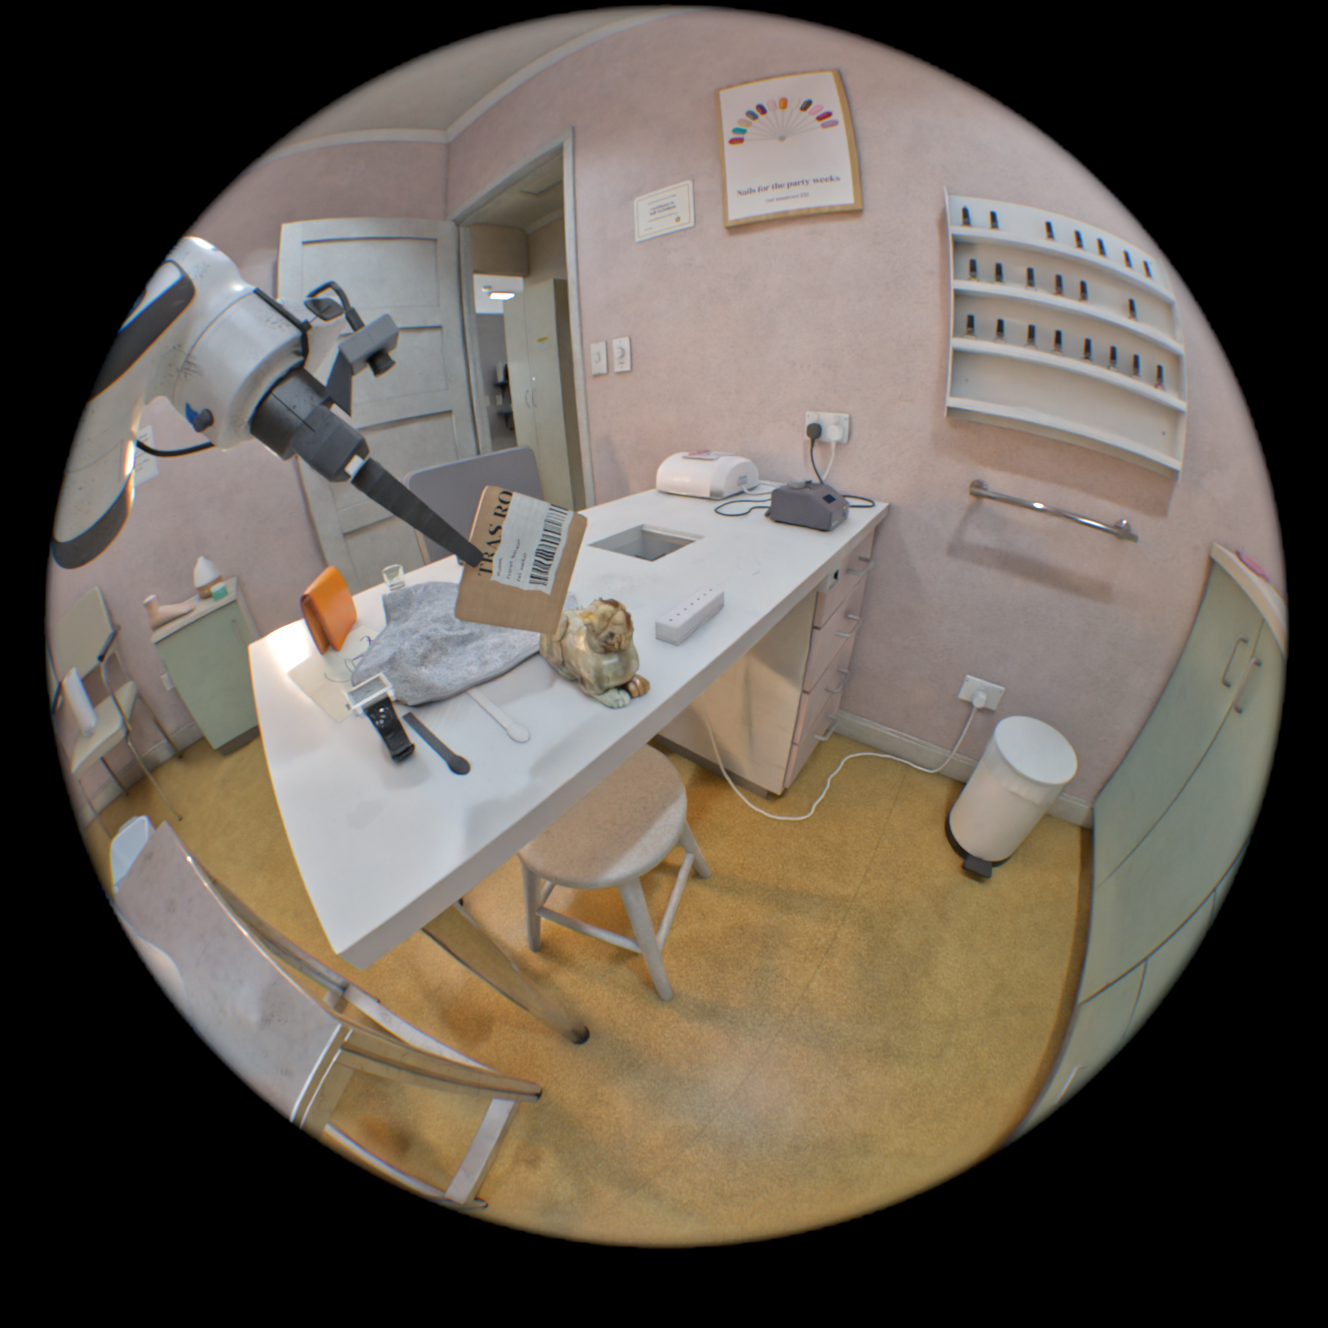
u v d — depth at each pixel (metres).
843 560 0.808
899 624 1.073
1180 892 0.275
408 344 1.530
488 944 0.331
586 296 1.219
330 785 0.271
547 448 3.264
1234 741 0.273
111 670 0.815
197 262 0.076
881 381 0.843
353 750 0.307
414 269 1.385
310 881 0.198
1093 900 0.638
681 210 0.889
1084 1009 0.349
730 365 1.056
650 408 1.281
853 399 0.905
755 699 0.984
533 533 0.303
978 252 0.554
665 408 1.247
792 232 0.776
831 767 1.212
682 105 0.677
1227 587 0.375
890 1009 0.602
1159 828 0.449
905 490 0.923
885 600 1.074
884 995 0.632
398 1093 0.422
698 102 0.651
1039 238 0.442
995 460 0.757
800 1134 0.403
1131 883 0.462
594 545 0.741
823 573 0.636
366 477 0.196
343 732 0.326
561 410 2.986
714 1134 0.426
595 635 0.339
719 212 0.842
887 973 0.673
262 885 0.775
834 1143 0.369
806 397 0.974
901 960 0.692
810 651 0.841
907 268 0.674
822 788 1.147
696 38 0.452
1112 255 0.329
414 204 1.260
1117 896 0.491
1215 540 0.424
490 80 0.728
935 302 0.679
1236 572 0.326
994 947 0.654
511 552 0.297
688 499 0.991
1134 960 0.300
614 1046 0.594
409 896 0.203
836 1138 0.378
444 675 0.394
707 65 0.539
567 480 3.274
